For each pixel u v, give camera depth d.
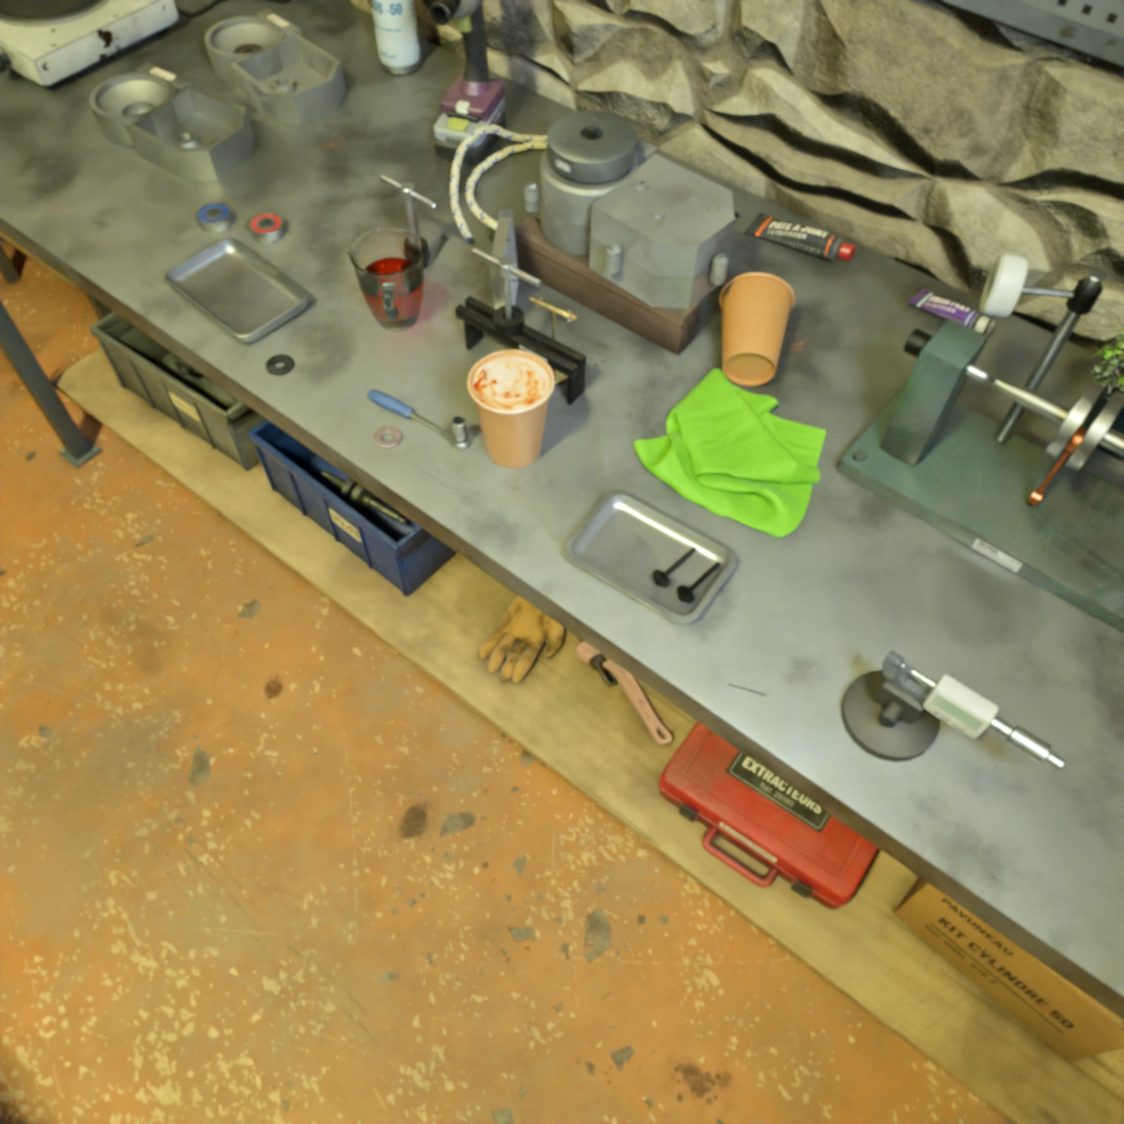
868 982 1.437
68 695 1.897
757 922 1.483
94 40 1.463
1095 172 1.052
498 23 1.450
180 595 2.027
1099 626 0.970
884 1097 1.530
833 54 1.152
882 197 1.235
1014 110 1.063
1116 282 1.116
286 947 1.643
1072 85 1.010
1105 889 0.825
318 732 1.861
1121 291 1.120
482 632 1.759
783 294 1.130
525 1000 1.602
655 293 1.116
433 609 1.784
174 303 1.212
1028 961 1.285
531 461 1.072
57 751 1.832
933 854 0.840
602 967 1.632
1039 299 1.190
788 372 1.160
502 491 1.054
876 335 1.197
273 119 1.427
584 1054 1.559
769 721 0.908
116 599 2.020
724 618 0.969
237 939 1.649
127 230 1.289
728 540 1.022
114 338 1.993
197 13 1.586
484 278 1.246
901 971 1.446
